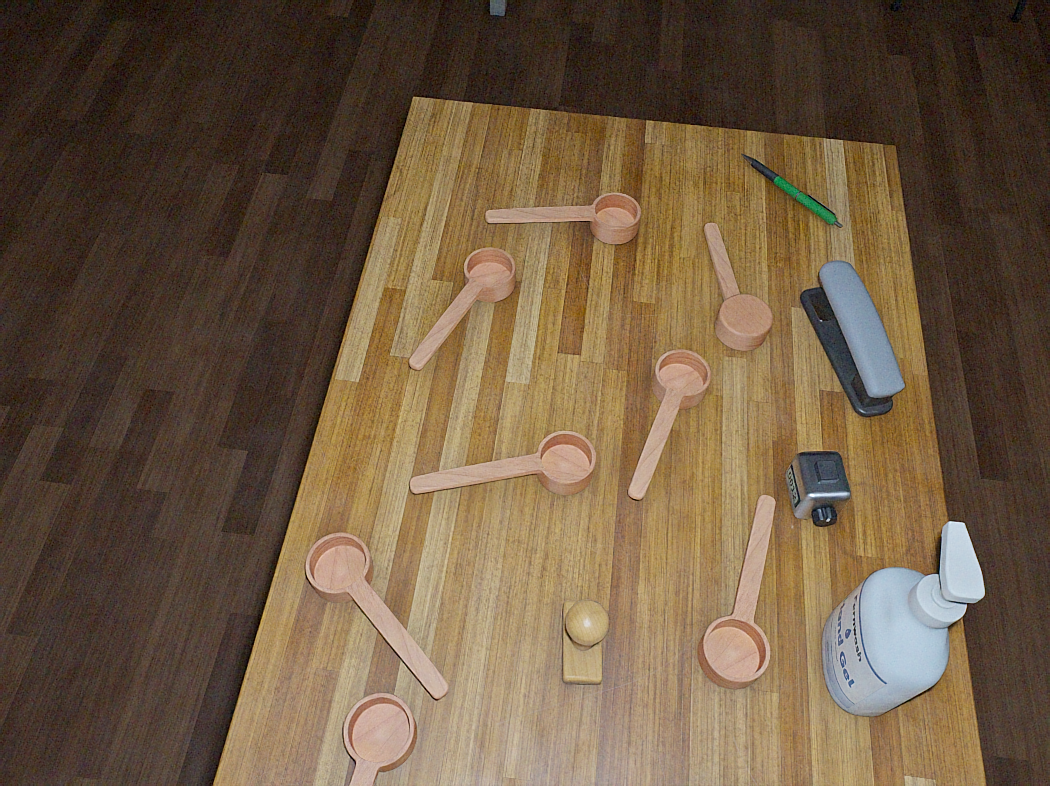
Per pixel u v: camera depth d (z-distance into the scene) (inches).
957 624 27.33
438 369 31.96
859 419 31.21
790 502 29.43
